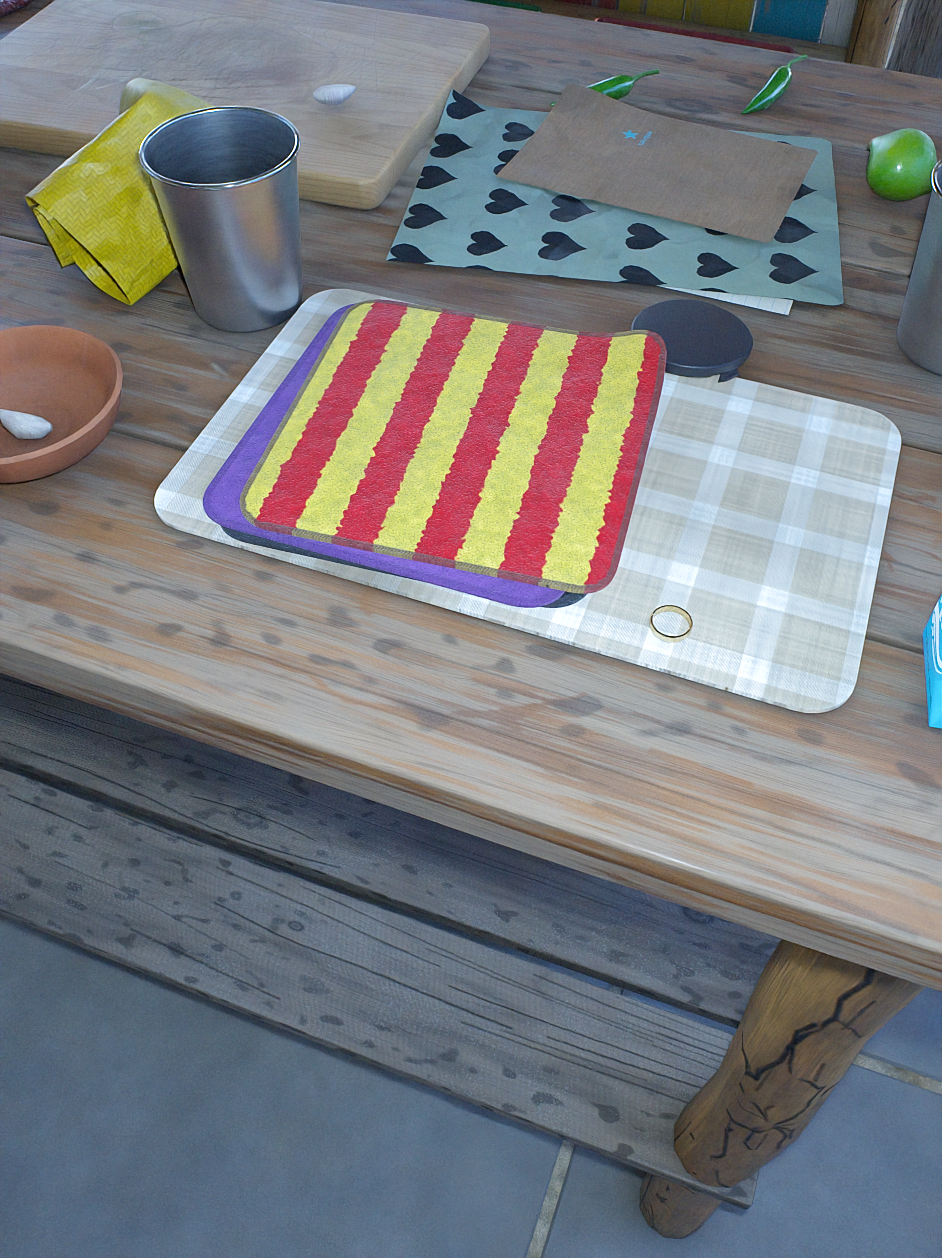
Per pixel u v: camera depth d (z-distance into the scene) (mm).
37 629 496
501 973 995
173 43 818
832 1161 1139
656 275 657
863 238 691
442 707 469
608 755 454
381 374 588
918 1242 1090
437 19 842
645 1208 1084
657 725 463
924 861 423
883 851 426
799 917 420
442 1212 1111
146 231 635
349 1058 1207
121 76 785
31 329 581
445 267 672
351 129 734
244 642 491
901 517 539
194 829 1095
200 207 558
